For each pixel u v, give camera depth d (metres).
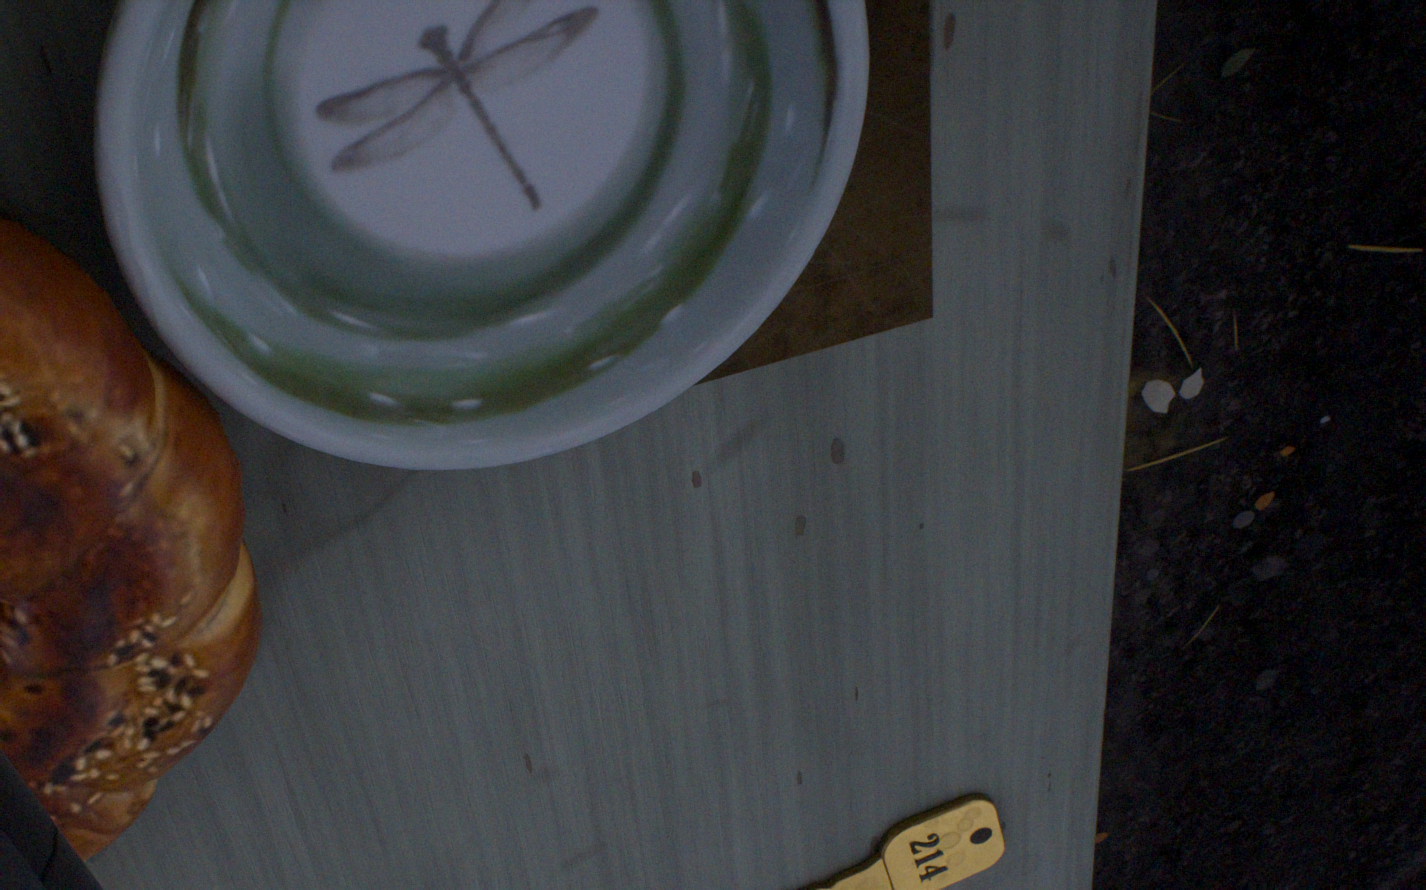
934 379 0.307
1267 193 1.264
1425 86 1.239
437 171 0.253
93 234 0.256
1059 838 0.393
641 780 0.352
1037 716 0.366
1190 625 1.524
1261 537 1.477
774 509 0.317
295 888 0.348
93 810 0.282
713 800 0.360
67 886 0.095
